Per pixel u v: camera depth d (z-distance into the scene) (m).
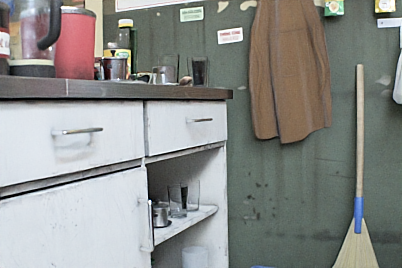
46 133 0.876
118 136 1.102
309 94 1.751
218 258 1.811
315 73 1.735
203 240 1.831
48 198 0.873
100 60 1.160
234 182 1.902
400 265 1.665
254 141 1.860
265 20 1.777
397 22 1.618
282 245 1.840
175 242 1.879
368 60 1.671
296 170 1.802
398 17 1.617
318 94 1.739
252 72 1.796
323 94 1.723
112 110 1.080
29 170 0.833
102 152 1.043
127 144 1.138
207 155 1.803
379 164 1.678
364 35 1.670
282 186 1.827
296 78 1.742
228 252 1.931
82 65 1.011
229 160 1.905
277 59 1.768
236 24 1.858
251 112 1.819
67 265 0.918
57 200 0.897
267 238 1.862
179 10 1.949
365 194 1.704
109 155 1.068
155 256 1.920
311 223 1.790
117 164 1.123
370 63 1.669
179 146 1.396
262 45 1.785
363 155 1.699
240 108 1.874
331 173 1.750
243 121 1.872
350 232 1.602
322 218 1.772
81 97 0.956
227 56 1.881
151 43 2.009
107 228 1.050
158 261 1.916
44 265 0.856
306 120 1.743
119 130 1.106
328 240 1.768
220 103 1.700
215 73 1.905
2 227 0.763
